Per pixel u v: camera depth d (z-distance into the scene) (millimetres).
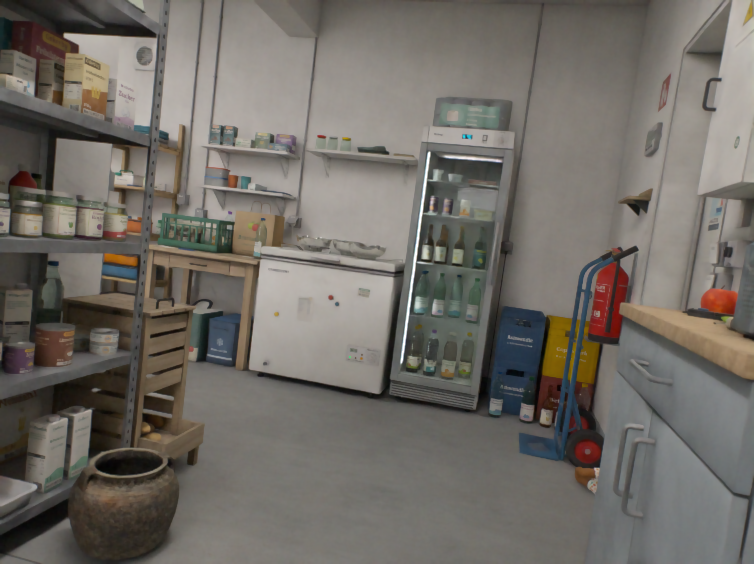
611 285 2821
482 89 3921
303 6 3846
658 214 2562
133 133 1794
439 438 2962
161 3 1881
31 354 1576
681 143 2525
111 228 1831
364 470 2433
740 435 631
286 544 1791
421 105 4027
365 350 3496
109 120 1762
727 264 1544
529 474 2628
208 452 2418
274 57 4271
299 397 3374
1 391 1454
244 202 4391
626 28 3687
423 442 2871
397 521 2027
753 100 1295
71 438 1773
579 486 2563
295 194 4288
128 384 1988
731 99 1440
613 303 2804
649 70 3258
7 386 1471
